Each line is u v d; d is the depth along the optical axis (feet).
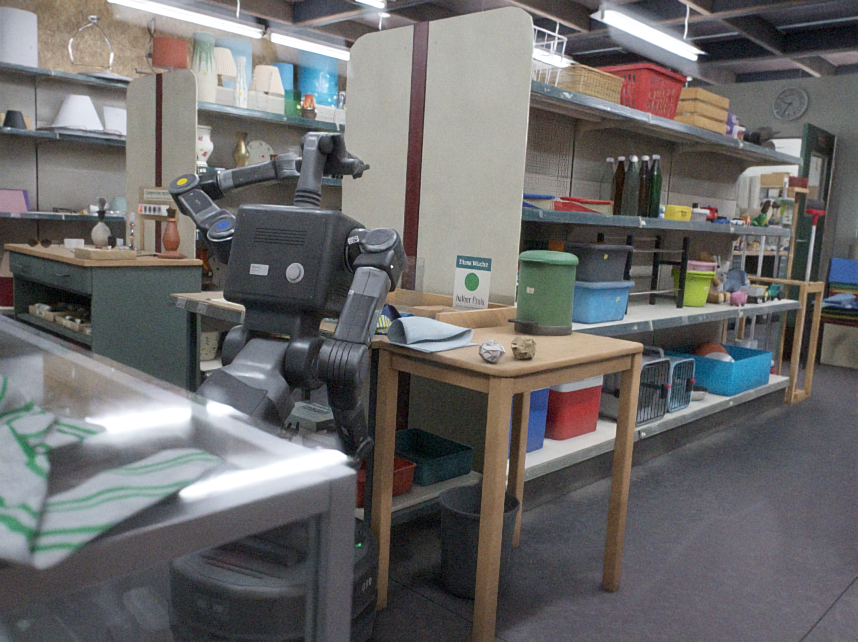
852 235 22.512
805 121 23.229
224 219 6.313
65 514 1.306
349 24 25.465
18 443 1.521
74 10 21.219
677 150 13.724
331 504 1.667
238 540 5.908
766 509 9.777
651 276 12.800
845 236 22.646
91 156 21.818
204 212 6.568
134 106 14.424
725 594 7.415
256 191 15.333
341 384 5.101
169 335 12.458
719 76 29.521
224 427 1.985
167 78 13.453
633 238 11.098
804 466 11.705
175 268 12.373
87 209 20.489
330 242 5.605
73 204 21.636
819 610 7.203
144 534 1.347
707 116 13.019
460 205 8.763
